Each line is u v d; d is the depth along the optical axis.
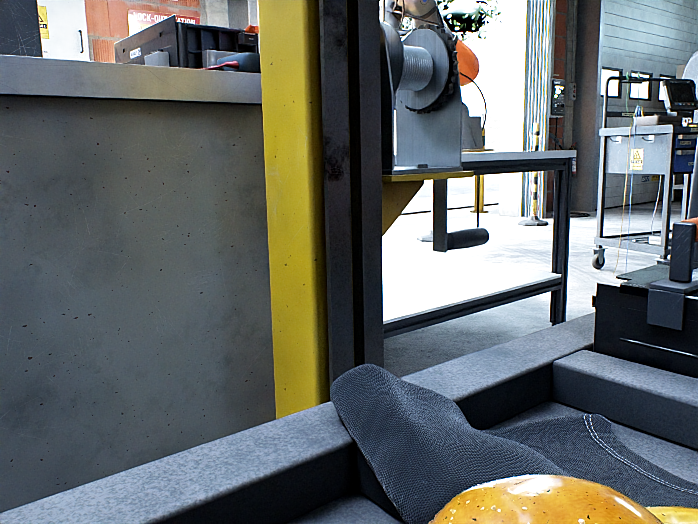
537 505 0.176
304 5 0.636
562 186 2.433
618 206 7.508
